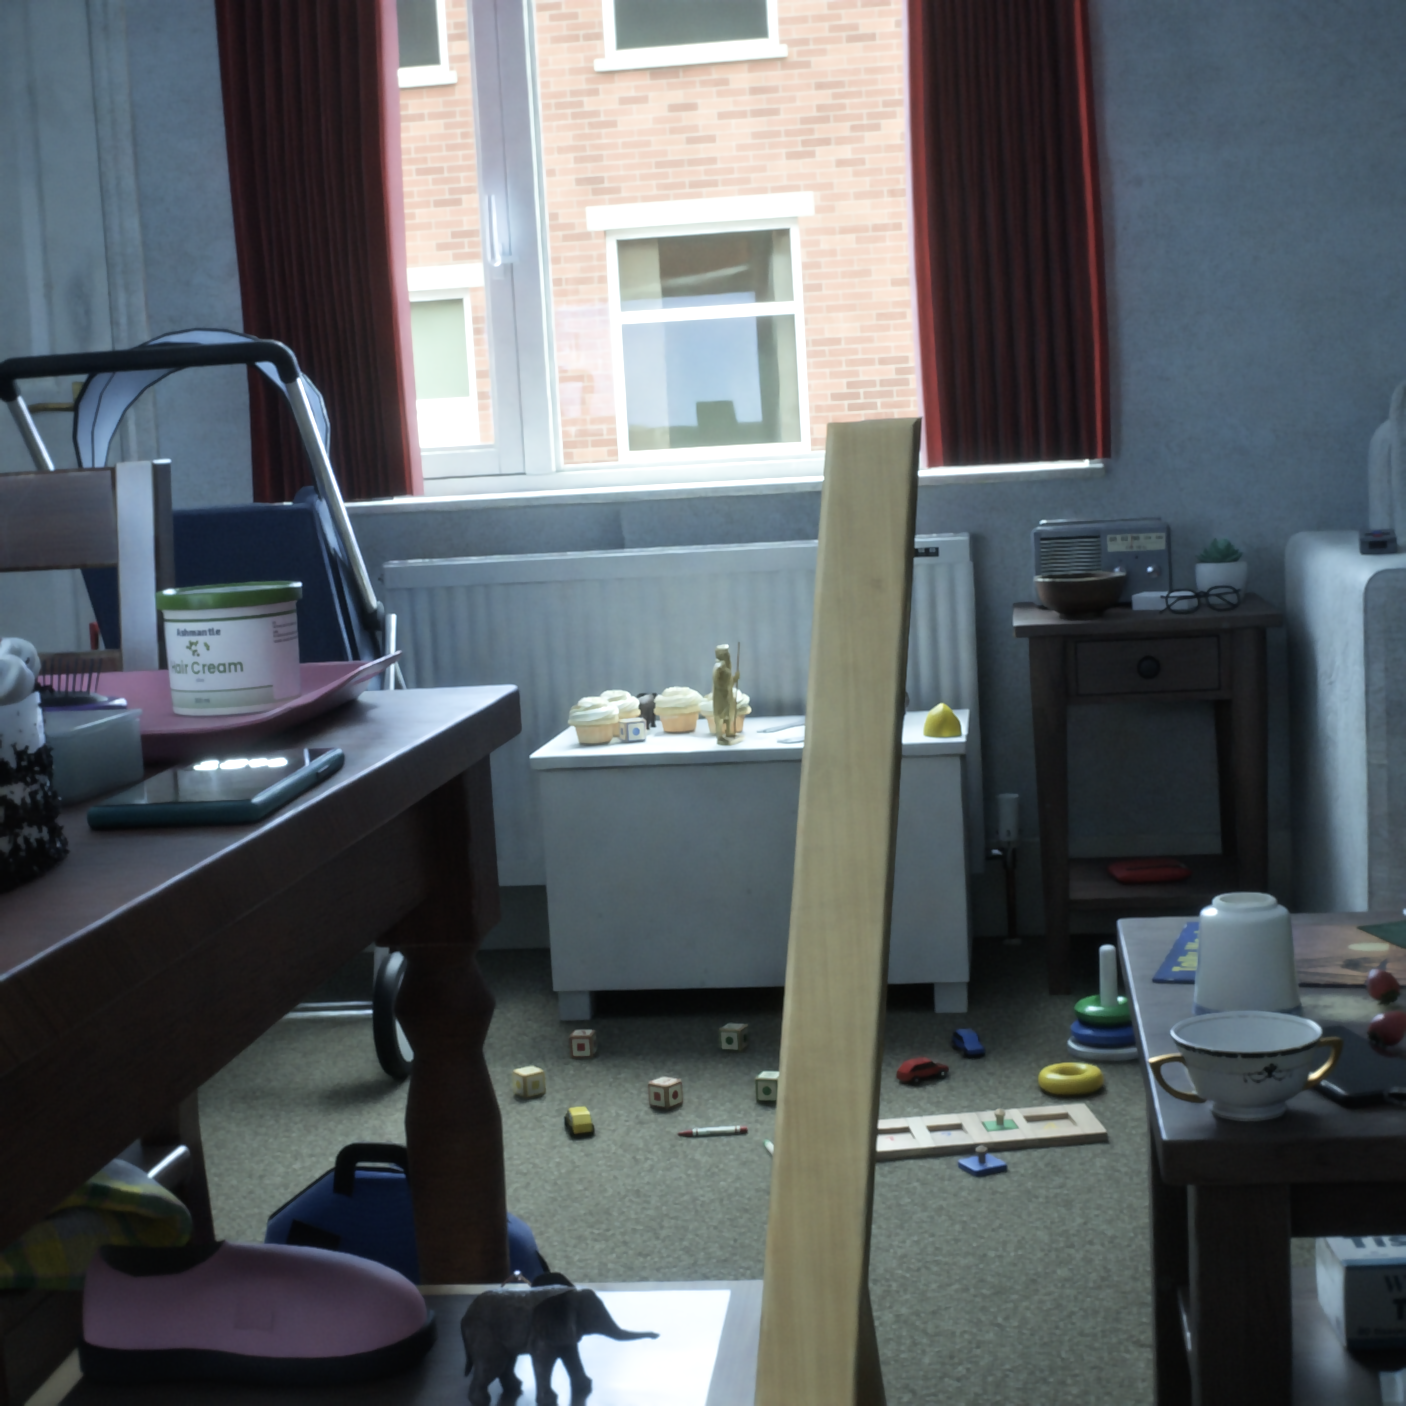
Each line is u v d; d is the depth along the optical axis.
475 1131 1.354
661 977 3.457
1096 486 3.784
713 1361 1.092
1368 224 3.671
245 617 1.269
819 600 0.745
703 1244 2.504
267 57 3.766
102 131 3.918
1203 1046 1.461
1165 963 1.810
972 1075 3.087
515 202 4.000
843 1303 0.775
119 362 3.002
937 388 3.726
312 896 1.094
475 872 1.329
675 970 3.452
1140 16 3.676
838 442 0.737
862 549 0.741
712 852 3.421
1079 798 3.856
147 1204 1.333
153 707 1.340
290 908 1.060
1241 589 3.523
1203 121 3.684
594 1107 3.039
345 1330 1.084
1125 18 3.679
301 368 3.831
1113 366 3.755
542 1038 3.403
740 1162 2.777
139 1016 0.875
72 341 3.984
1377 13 3.626
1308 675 3.380
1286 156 3.674
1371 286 3.683
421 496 4.091
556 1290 1.054
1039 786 3.438
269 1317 1.084
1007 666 3.843
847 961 0.759
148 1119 0.879
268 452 3.853
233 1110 3.113
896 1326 2.245
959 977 3.396
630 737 3.505
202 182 3.916
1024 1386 2.087
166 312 3.954
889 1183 2.670
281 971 1.044
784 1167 0.770
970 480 3.776
